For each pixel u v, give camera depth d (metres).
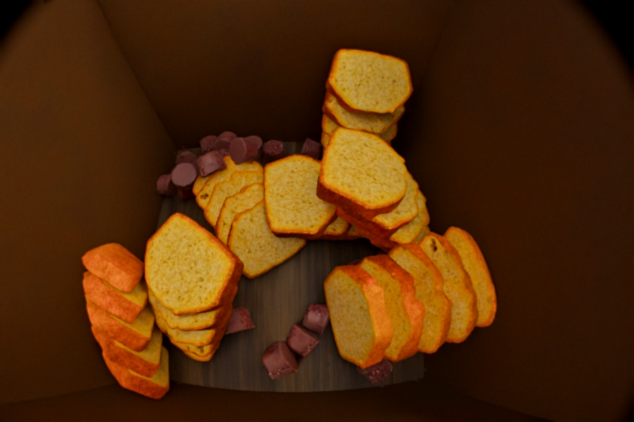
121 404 0.154
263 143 0.422
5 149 0.072
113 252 0.193
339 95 0.250
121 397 0.170
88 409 0.116
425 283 0.196
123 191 0.264
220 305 0.207
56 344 0.131
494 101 0.151
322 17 0.194
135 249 0.298
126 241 0.276
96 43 0.133
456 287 0.183
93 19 0.107
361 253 0.355
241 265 0.216
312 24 0.204
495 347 0.164
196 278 0.206
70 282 0.167
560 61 0.064
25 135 0.091
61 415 0.084
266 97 0.320
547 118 0.098
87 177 0.190
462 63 0.177
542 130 0.107
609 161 0.055
